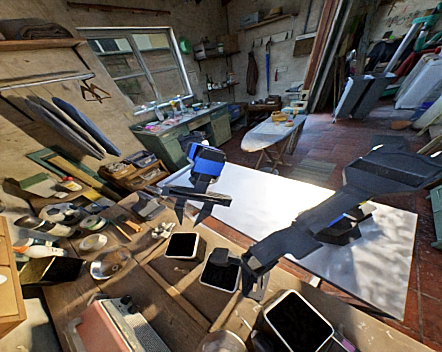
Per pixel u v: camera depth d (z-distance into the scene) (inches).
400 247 19.03
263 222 24.89
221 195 12.97
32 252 21.55
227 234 57.82
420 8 140.13
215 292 18.22
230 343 13.07
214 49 92.34
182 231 25.82
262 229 23.92
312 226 10.08
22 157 55.90
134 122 79.77
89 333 13.22
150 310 17.81
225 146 117.80
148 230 27.10
